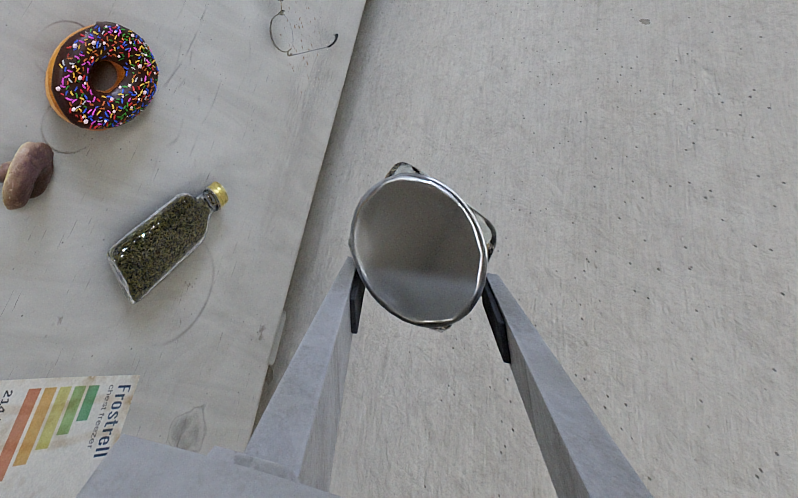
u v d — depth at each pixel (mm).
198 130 499
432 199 146
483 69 619
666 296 395
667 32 486
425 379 494
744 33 443
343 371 122
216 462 60
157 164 464
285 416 88
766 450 334
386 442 495
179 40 496
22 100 391
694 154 425
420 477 461
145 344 437
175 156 478
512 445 422
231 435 486
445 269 137
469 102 610
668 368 378
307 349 110
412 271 140
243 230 523
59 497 383
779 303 357
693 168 421
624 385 390
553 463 94
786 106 402
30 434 373
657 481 359
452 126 611
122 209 436
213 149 509
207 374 475
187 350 463
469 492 430
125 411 420
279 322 544
